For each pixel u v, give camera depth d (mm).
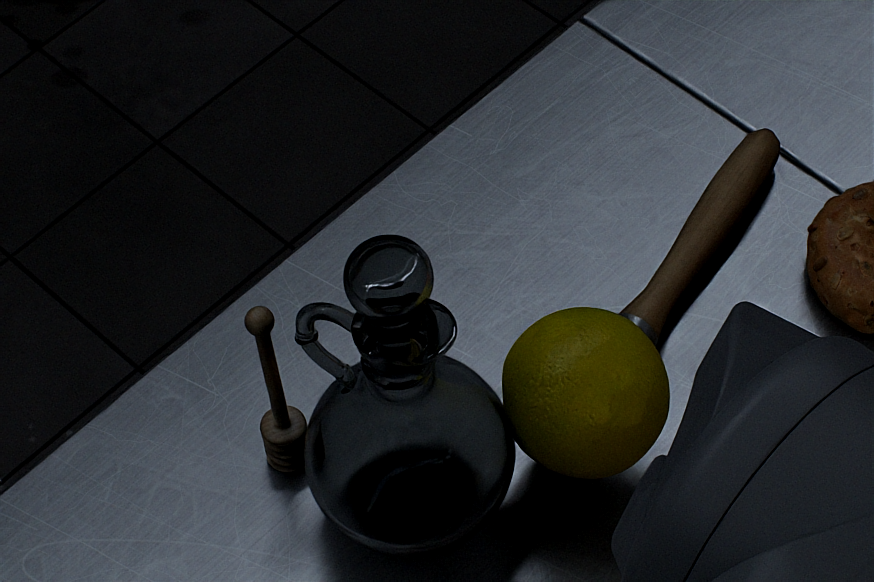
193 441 979
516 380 900
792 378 353
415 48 2319
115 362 2098
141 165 2240
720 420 351
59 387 2084
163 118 2276
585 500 954
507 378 905
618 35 1111
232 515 956
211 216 2198
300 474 967
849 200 1010
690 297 1014
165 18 2359
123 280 2155
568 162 1064
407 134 2250
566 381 888
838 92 1084
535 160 1065
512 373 903
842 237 996
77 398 2076
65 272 2164
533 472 963
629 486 957
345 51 2320
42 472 972
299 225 2187
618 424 892
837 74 1091
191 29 2348
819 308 1008
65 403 2073
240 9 2362
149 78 2309
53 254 2177
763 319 610
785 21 1113
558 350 894
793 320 1005
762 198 1047
